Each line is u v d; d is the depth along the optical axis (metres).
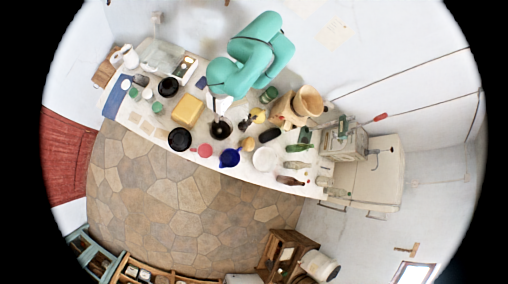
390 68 0.375
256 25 0.264
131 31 0.460
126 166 0.969
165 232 1.031
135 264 0.561
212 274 1.109
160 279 0.609
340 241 1.102
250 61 0.276
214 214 1.362
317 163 1.004
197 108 0.598
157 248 0.904
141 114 0.517
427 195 0.488
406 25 0.160
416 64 0.258
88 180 0.583
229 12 0.408
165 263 0.872
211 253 1.211
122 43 0.566
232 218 1.446
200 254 1.146
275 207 1.729
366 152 0.768
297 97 0.606
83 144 0.510
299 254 1.236
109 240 0.516
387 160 0.691
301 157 0.936
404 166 0.815
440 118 0.330
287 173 0.863
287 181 0.854
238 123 0.766
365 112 0.731
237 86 0.289
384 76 0.433
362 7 0.220
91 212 0.476
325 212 1.534
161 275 0.688
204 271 1.079
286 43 0.369
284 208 1.789
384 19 0.208
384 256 0.550
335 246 1.110
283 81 0.774
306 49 0.511
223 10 0.399
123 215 0.800
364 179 0.810
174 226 1.108
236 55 0.293
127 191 0.916
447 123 0.293
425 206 0.459
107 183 0.775
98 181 0.693
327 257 0.979
